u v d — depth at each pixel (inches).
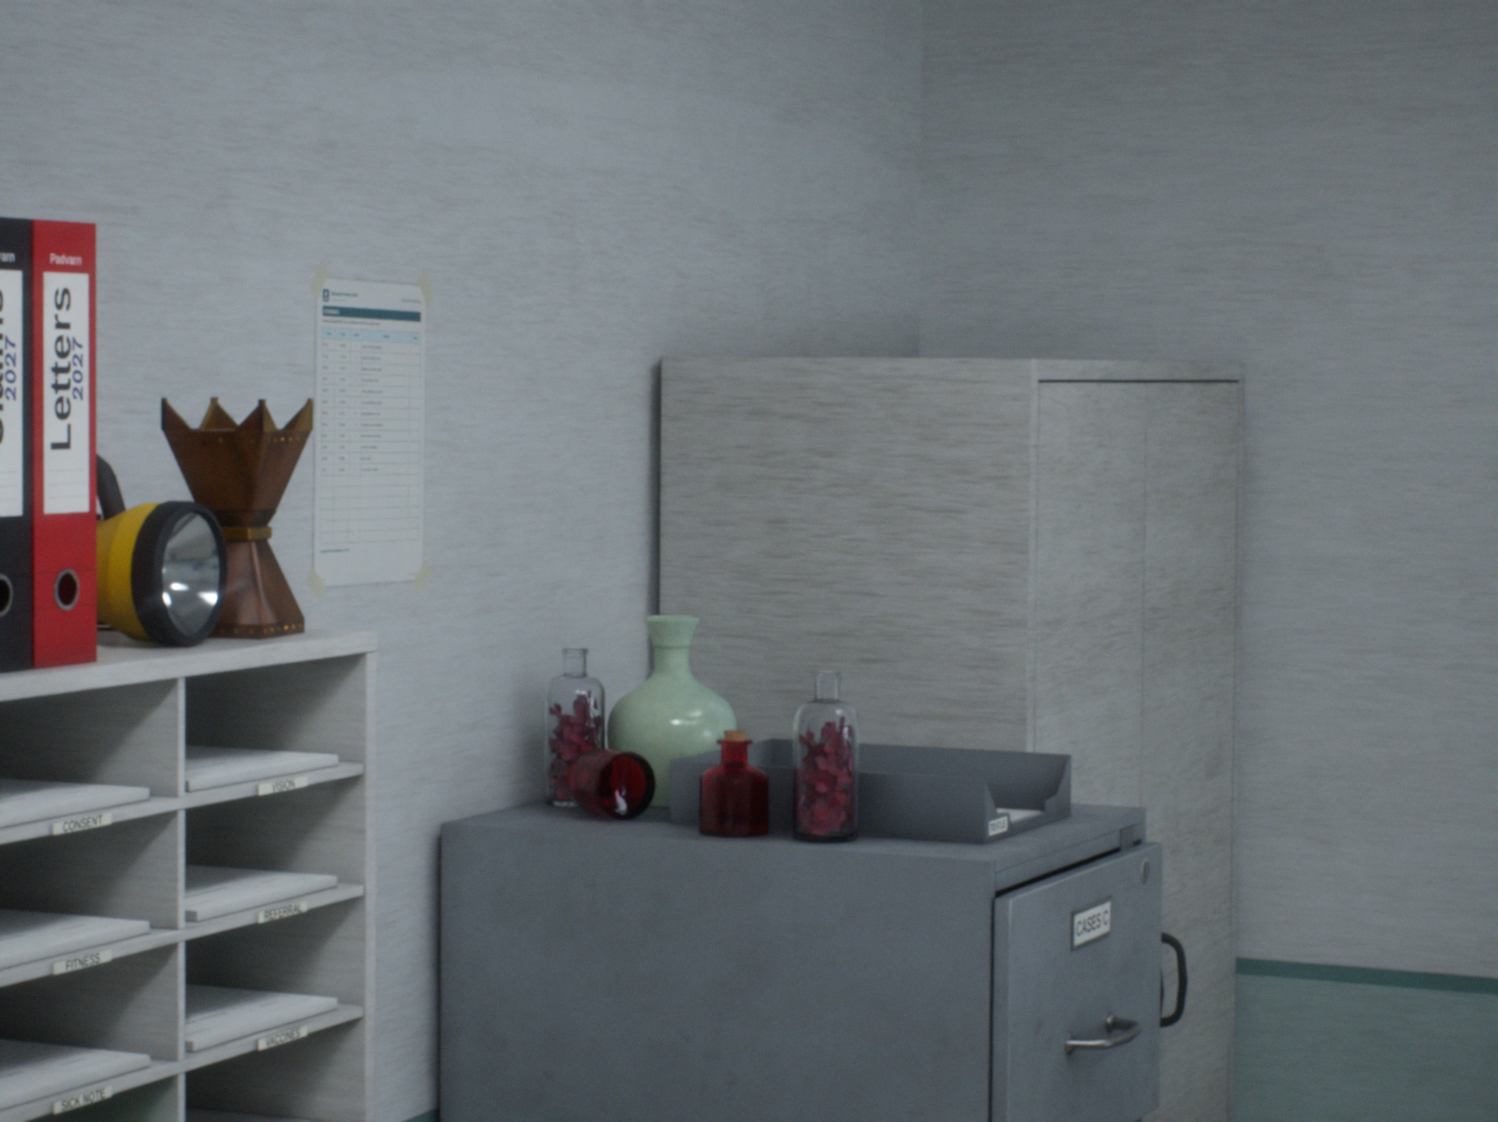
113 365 124.80
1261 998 186.10
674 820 145.77
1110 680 165.92
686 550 162.37
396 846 143.49
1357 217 182.18
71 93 122.09
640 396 162.17
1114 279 187.67
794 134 176.76
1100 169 187.73
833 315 181.80
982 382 156.11
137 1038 107.04
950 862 136.29
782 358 159.99
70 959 100.99
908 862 137.00
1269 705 185.23
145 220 126.30
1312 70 182.81
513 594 151.78
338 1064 116.55
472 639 148.66
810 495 159.72
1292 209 183.56
